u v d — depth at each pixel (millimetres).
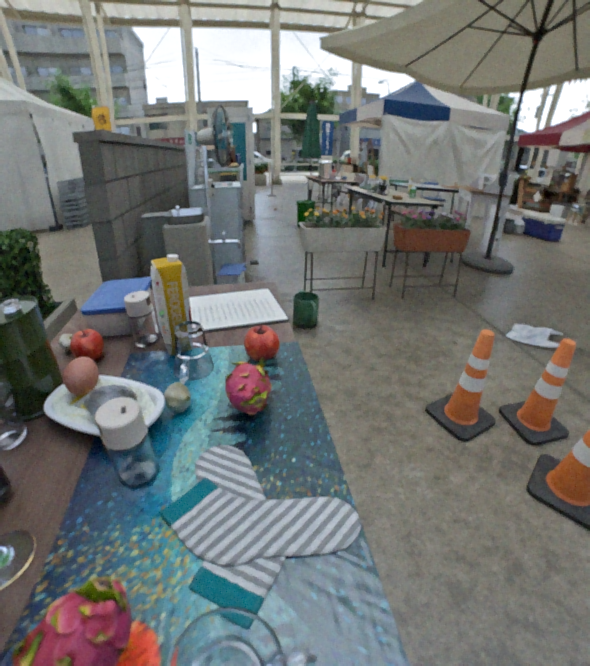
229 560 335
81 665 205
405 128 6102
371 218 2546
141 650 262
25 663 206
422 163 6495
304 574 328
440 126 6167
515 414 1500
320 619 288
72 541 346
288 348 737
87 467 444
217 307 913
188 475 444
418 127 6136
